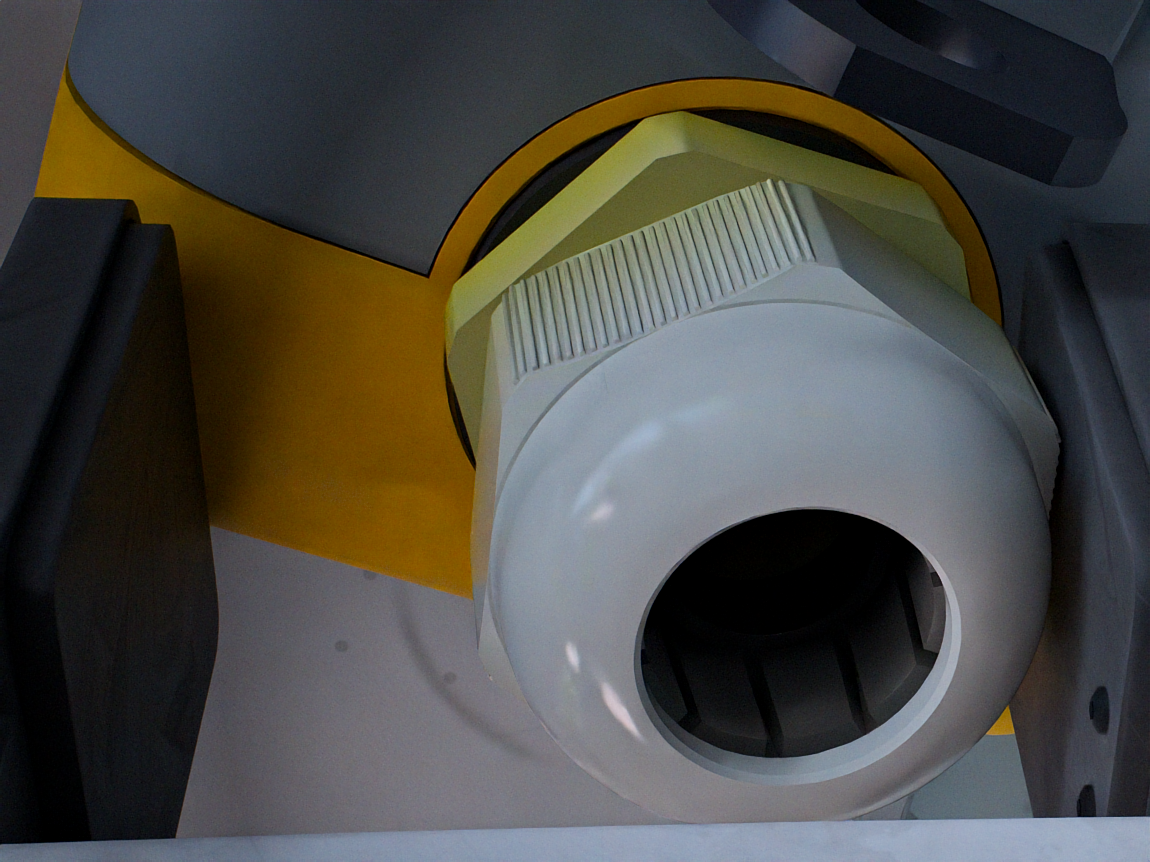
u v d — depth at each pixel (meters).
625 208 0.137
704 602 0.137
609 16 0.139
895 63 0.124
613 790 0.130
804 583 0.140
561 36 0.139
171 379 0.136
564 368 0.124
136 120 0.139
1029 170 0.129
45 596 0.108
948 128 0.127
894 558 0.140
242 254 0.141
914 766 0.131
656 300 0.126
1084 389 0.130
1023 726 0.150
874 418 0.121
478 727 0.321
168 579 0.135
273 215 0.140
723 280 0.126
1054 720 0.139
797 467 0.119
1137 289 0.138
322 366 0.145
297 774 0.317
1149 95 0.152
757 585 0.141
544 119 0.141
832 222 0.132
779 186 0.133
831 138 0.145
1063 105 0.133
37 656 0.109
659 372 0.121
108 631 0.119
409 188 0.141
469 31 0.137
